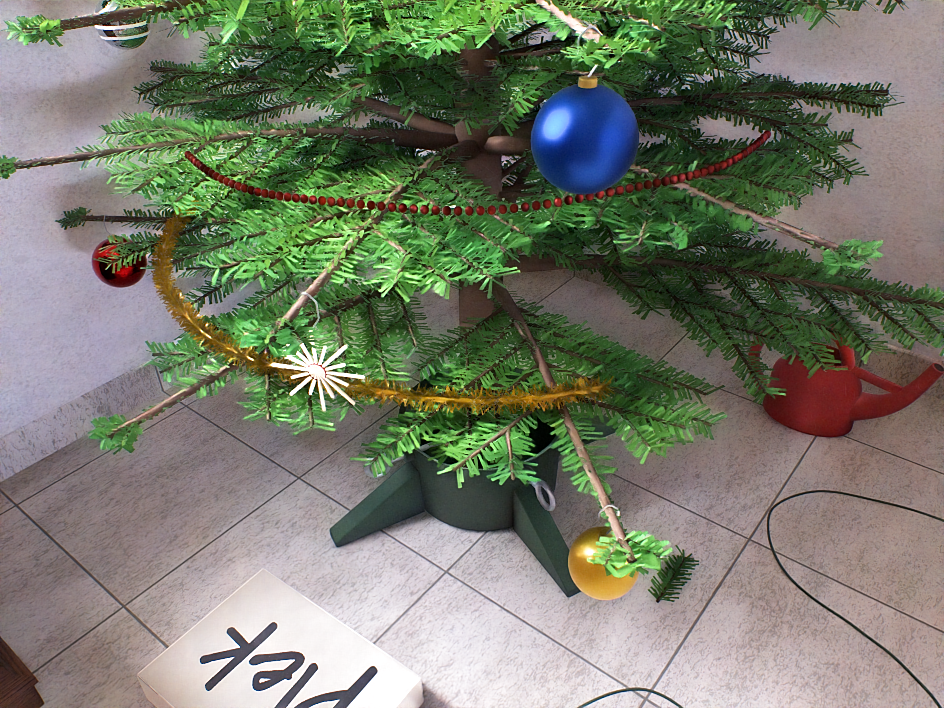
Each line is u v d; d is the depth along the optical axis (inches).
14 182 43.57
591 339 30.54
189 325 29.59
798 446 49.31
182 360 29.22
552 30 20.15
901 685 35.71
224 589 41.28
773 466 47.87
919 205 48.34
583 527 44.19
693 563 41.85
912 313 30.82
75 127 45.18
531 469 41.53
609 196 24.26
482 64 32.75
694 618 38.99
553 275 68.63
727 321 31.03
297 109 57.30
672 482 46.96
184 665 35.38
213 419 53.20
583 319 62.48
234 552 43.37
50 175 44.98
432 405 25.55
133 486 47.97
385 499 43.44
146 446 51.06
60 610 40.45
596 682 36.25
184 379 27.98
